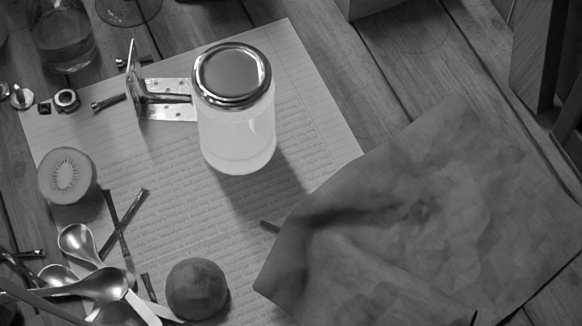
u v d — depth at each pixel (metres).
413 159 0.858
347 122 0.880
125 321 0.774
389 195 0.816
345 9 0.931
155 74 0.907
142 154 0.860
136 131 0.873
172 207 0.831
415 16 0.949
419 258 0.806
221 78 0.751
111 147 0.863
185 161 0.856
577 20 0.813
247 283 0.794
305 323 0.773
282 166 0.854
